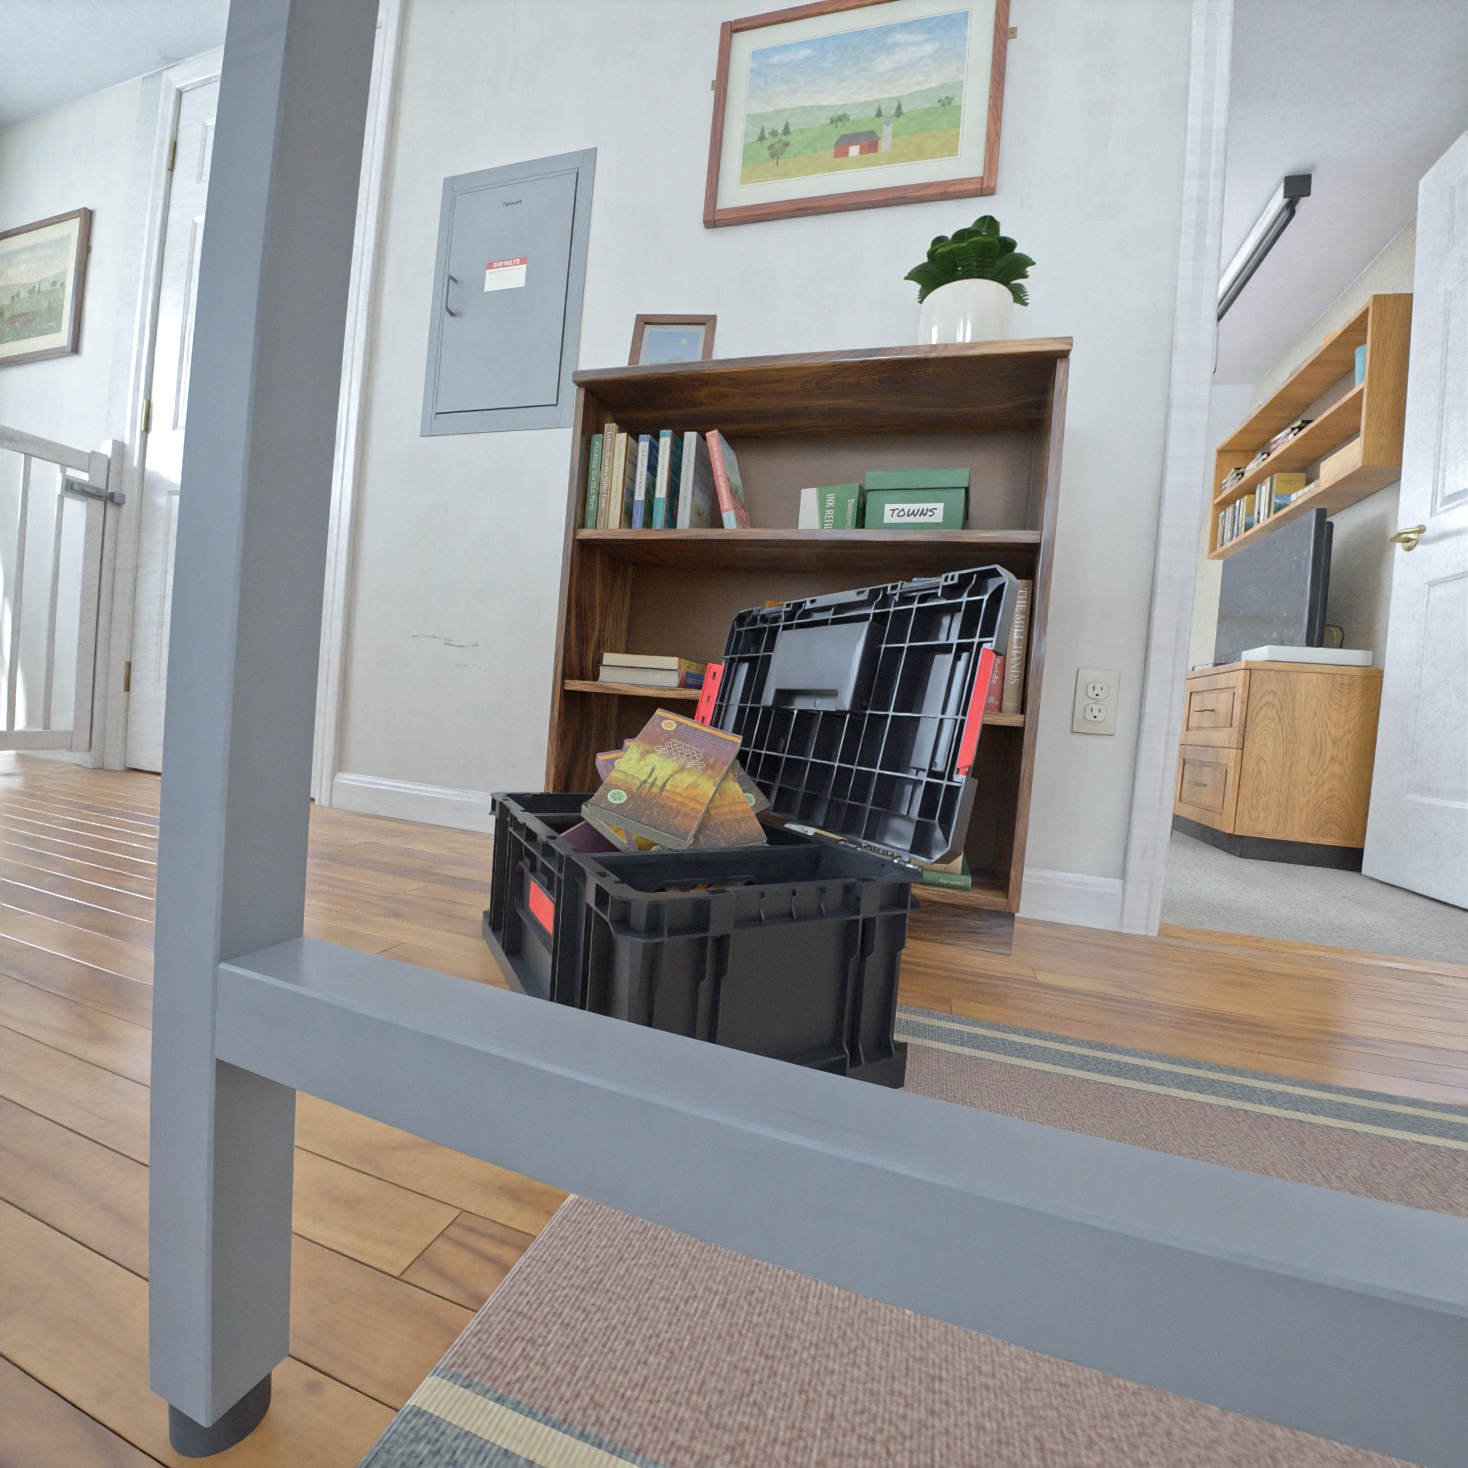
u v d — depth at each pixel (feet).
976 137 3.990
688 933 1.582
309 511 0.886
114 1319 1.036
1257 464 8.982
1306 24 4.993
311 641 0.908
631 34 4.719
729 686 3.420
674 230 4.625
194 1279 0.839
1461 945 3.991
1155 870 3.749
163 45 5.972
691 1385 1.028
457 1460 0.888
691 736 2.530
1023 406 3.614
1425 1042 2.534
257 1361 0.904
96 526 6.108
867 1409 1.010
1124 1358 0.494
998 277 3.488
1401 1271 0.459
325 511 0.909
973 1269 0.530
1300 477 8.448
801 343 4.366
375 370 5.399
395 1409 0.967
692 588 4.523
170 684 0.843
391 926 2.940
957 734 2.078
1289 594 7.582
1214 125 3.627
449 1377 1.004
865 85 4.184
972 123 3.996
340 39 0.846
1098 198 3.838
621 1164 0.633
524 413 4.975
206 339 0.824
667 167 4.639
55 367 6.660
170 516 6.163
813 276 4.340
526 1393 0.992
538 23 4.948
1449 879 5.081
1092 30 3.832
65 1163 1.358
